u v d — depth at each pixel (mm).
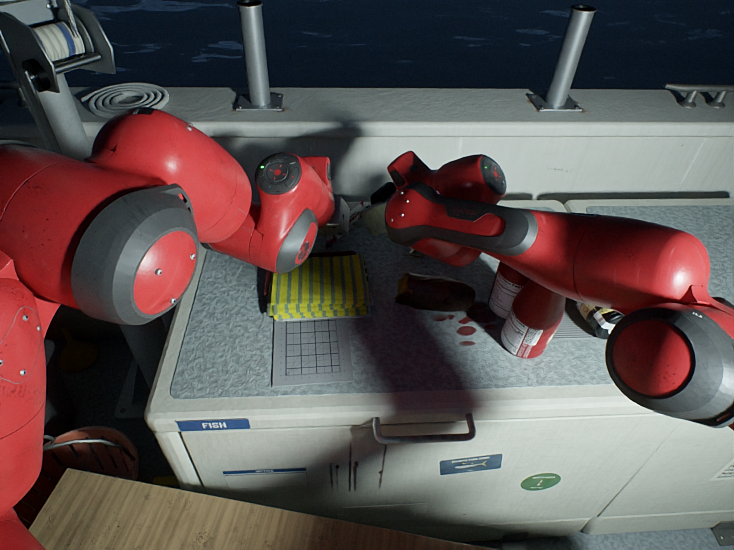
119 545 750
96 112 1127
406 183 851
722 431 885
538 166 1288
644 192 1366
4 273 336
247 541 760
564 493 1031
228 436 795
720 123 1207
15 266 345
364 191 1309
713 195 1387
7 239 339
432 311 923
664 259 495
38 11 791
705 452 939
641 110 1246
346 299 914
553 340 879
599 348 868
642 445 903
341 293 920
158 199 363
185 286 387
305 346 850
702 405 413
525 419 817
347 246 1059
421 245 740
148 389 1465
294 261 744
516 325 798
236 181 510
